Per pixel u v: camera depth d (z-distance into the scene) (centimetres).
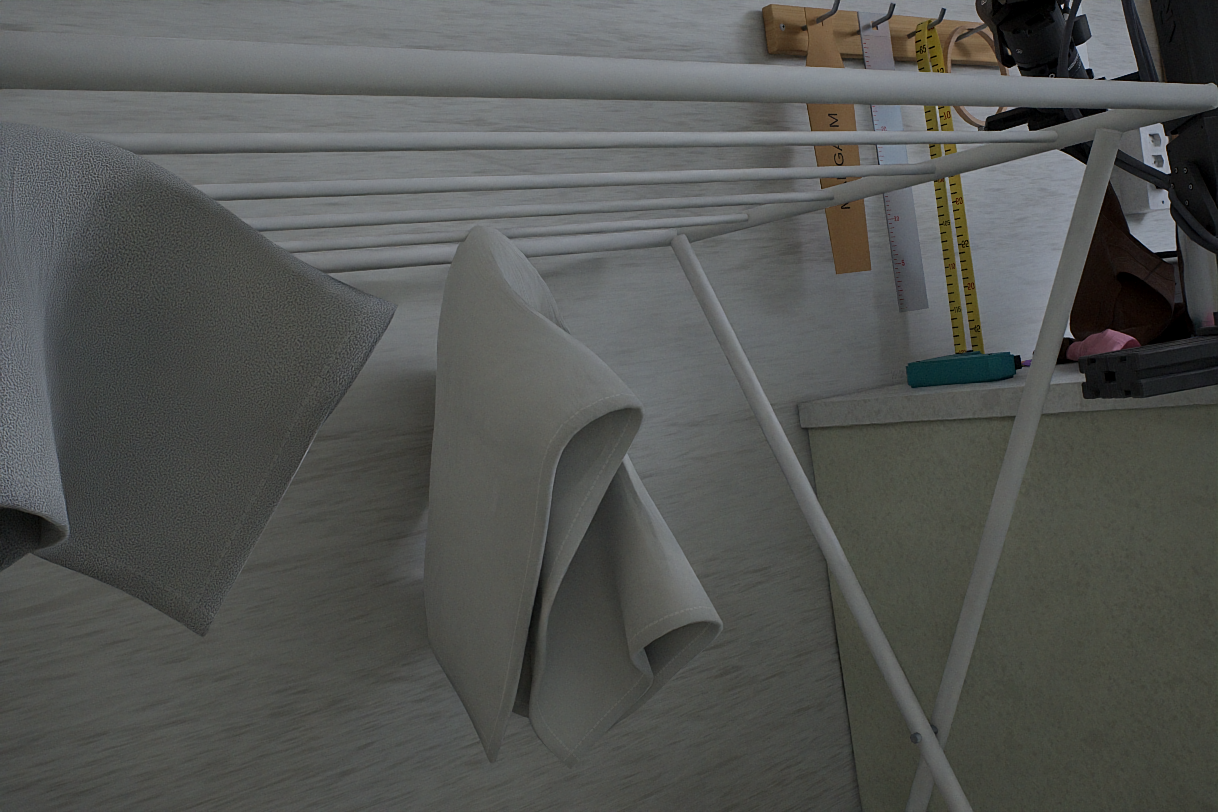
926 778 93.8
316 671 93.4
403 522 98.6
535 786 104.9
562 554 78.6
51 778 81.5
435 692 99.5
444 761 99.6
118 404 44.1
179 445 44.8
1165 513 97.2
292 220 68.0
